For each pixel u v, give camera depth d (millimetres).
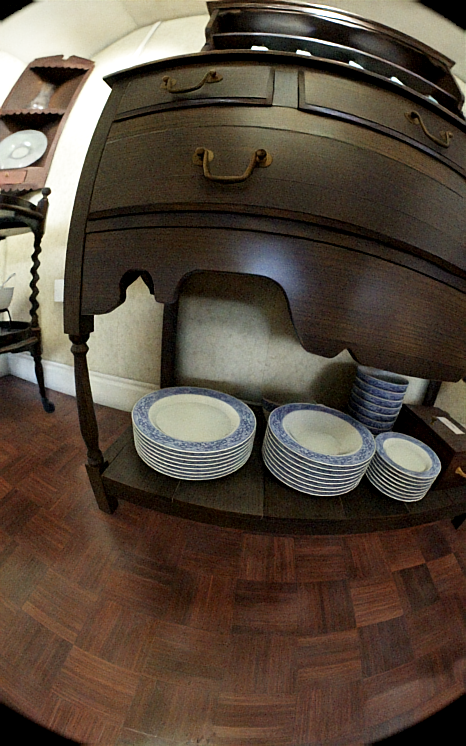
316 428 477
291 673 109
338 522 319
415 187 159
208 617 220
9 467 405
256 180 192
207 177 186
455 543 268
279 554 359
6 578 151
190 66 142
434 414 491
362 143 162
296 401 671
